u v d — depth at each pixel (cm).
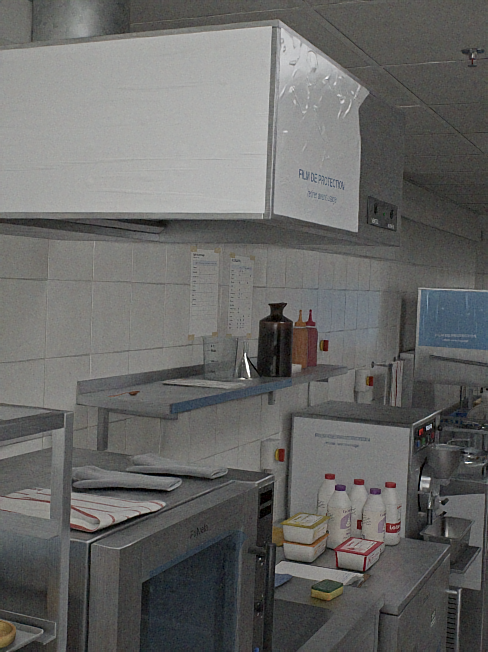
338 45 249.8
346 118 160.9
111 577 148.2
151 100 140.2
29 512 160.3
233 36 134.2
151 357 281.6
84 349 248.3
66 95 146.8
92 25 179.7
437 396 659.0
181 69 137.9
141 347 275.8
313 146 146.6
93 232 196.6
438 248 636.6
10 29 213.8
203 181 136.7
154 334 282.6
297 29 235.9
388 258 521.0
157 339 284.4
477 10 214.2
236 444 342.9
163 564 161.1
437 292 537.5
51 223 183.0
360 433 374.8
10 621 147.8
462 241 712.0
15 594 156.2
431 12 217.1
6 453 220.6
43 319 231.1
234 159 134.5
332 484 358.2
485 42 241.1
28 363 226.5
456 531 400.5
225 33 134.7
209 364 315.8
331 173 155.2
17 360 222.5
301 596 273.9
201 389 267.6
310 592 277.8
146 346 278.5
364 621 261.6
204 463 319.1
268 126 132.1
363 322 483.1
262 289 357.7
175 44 138.2
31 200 150.1
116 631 148.0
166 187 139.4
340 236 168.2
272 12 221.2
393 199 191.8
